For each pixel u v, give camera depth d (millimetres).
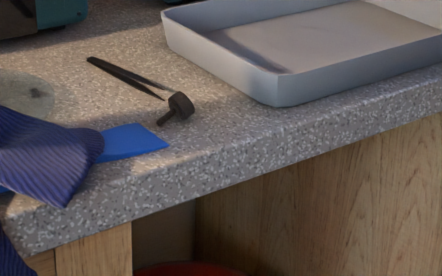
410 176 998
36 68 739
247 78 686
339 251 1159
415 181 993
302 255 1240
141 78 704
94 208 561
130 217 585
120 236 642
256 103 686
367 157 1056
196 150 608
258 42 809
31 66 742
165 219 1481
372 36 836
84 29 835
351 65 698
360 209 1095
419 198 995
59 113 657
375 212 1071
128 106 673
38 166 539
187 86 713
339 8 915
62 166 544
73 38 810
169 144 615
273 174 1248
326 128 679
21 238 533
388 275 1083
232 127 644
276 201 1261
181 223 1512
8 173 528
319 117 668
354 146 1071
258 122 654
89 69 741
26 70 734
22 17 777
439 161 951
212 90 707
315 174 1159
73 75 727
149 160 591
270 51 788
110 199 566
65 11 804
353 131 703
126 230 643
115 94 693
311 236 1207
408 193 1009
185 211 1505
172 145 613
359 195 1089
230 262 1434
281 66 754
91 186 556
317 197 1169
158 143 612
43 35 815
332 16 889
